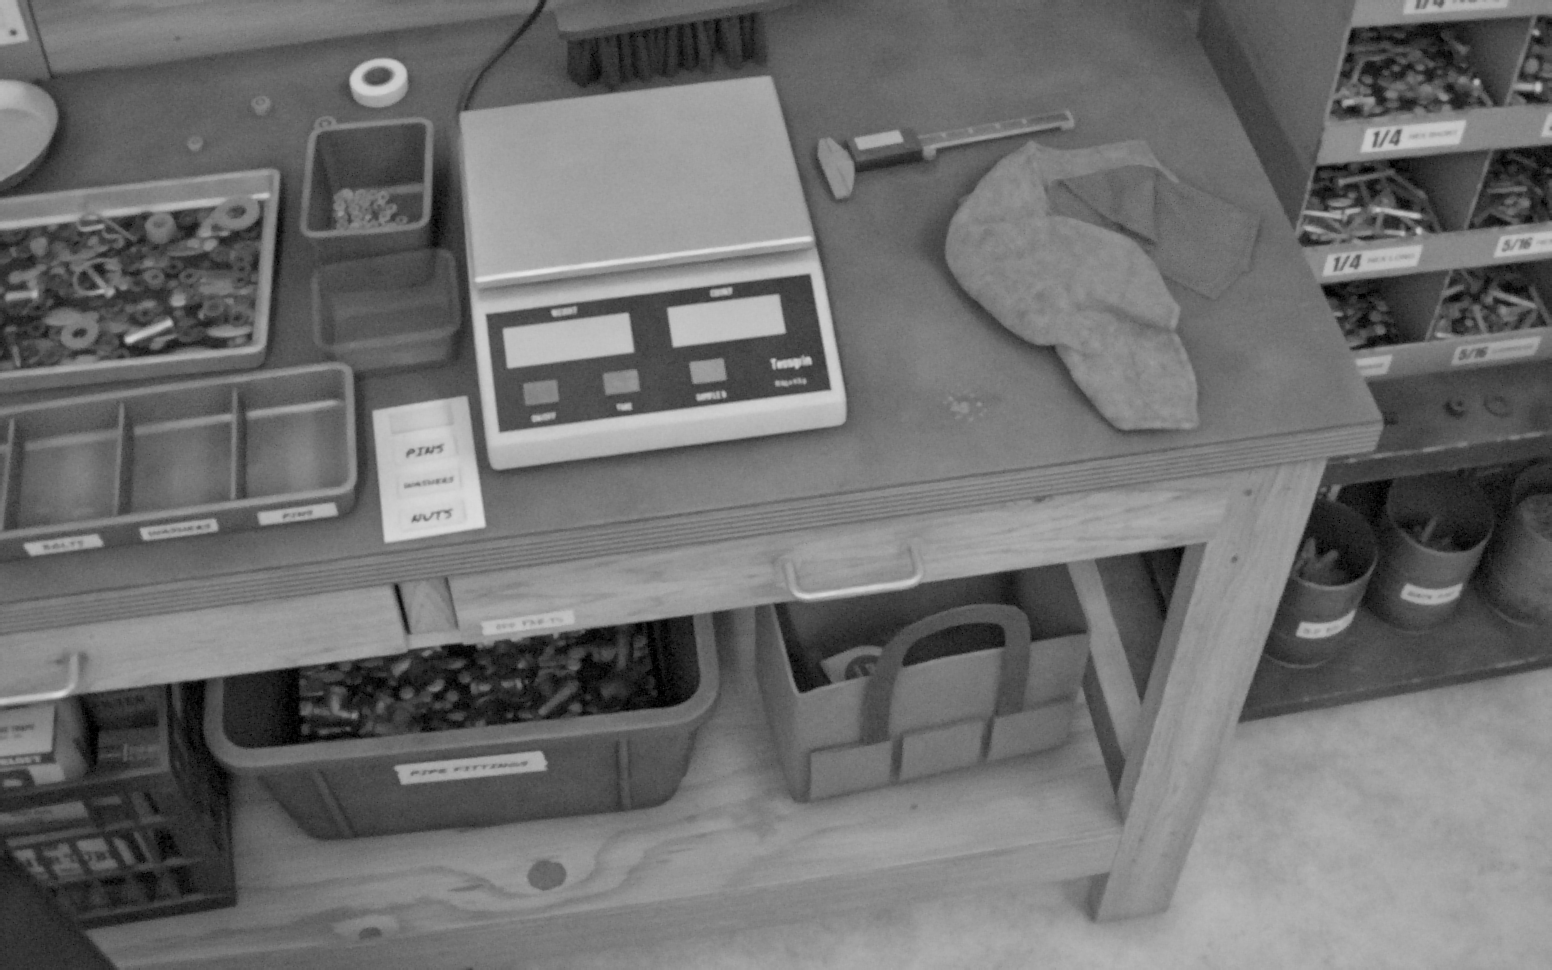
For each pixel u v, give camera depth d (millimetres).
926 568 1567
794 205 1512
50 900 1355
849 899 2045
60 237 1629
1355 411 1501
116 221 1631
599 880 1990
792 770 2004
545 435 1446
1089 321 1527
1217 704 1855
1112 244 1556
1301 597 2200
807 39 1789
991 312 1549
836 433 1490
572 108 1587
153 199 1647
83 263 1590
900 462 1471
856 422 1496
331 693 2005
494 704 2006
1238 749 2348
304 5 1772
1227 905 2215
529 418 1448
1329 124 1678
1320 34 1656
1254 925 2198
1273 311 1569
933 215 1640
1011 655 1895
